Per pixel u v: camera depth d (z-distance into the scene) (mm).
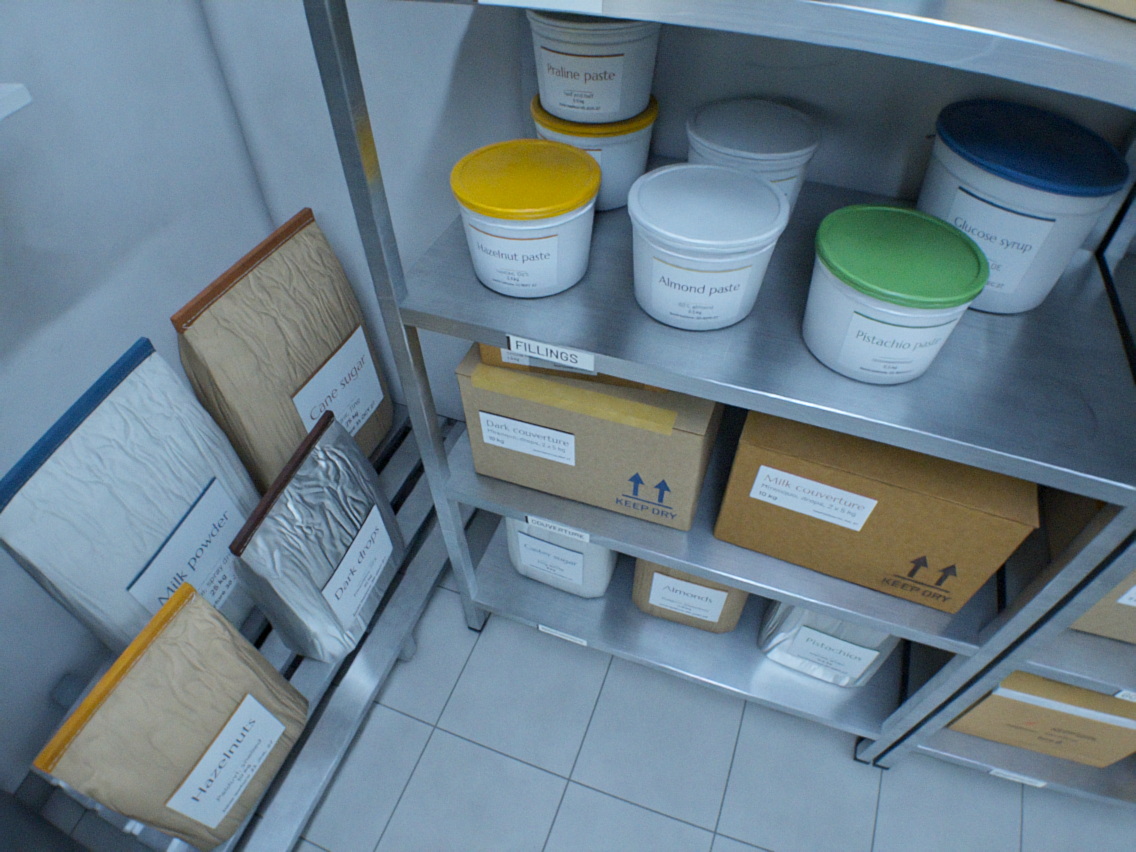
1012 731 1136
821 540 934
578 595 1410
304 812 1136
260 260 1258
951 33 419
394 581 1615
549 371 927
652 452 928
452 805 1281
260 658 1074
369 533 1284
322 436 1195
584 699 1422
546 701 1420
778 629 1228
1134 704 1013
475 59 1074
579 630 1358
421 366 918
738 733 1368
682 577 1222
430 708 1411
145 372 1082
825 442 851
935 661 1297
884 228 696
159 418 1087
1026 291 772
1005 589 967
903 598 955
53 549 930
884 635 1105
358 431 1588
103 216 1110
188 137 1233
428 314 812
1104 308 814
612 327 789
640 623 1367
